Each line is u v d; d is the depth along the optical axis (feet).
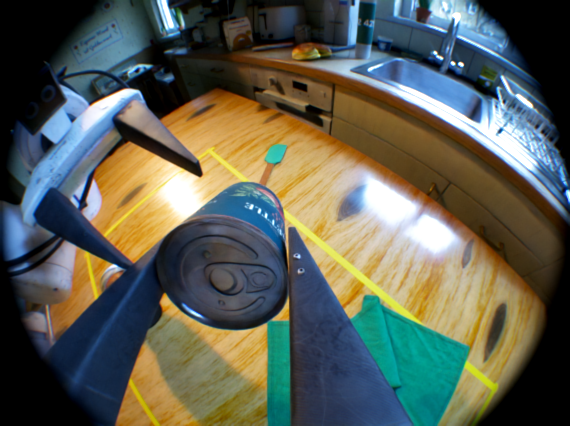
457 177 1.414
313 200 1.481
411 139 1.578
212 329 1.045
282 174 1.641
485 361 0.695
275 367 0.912
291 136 1.908
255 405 0.793
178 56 3.432
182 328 1.046
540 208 0.780
